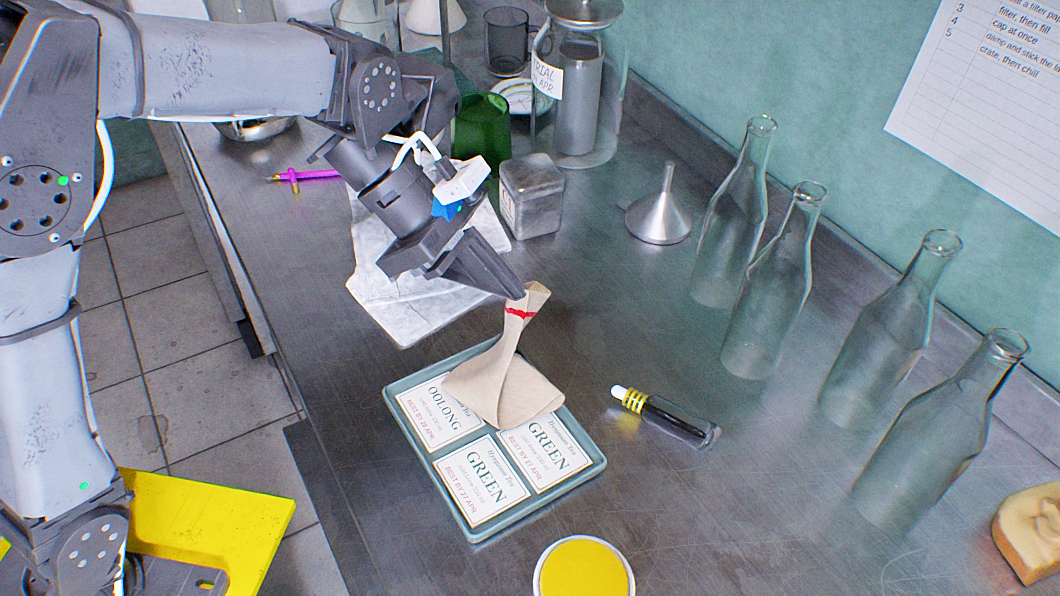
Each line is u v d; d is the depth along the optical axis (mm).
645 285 839
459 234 625
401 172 605
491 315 802
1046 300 652
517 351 753
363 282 815
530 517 637
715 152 944
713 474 670
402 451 680
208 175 967
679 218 884
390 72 546
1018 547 596
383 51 544
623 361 760
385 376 741
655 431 701
